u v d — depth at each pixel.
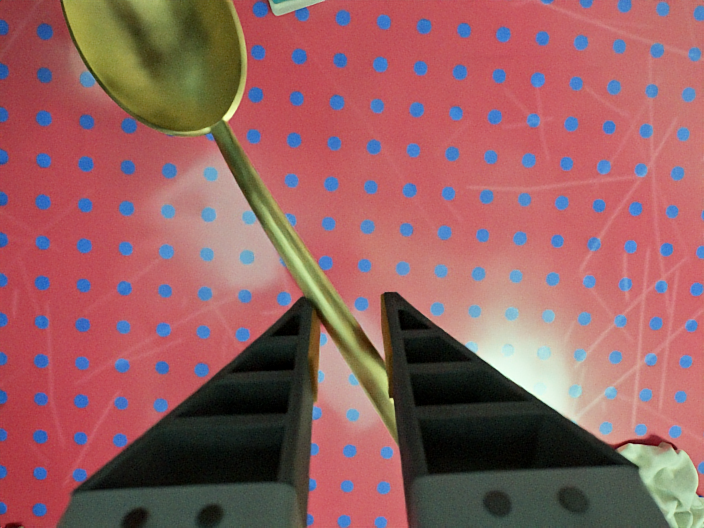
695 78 0.377
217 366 0.381
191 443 0.100
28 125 0.354
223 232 0.370
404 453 0.097
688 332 0.400
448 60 0.366
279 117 0.363
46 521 0.386
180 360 0.379
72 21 0.157
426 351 0.124
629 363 0.400
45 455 0.381
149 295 0.372
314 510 0.398
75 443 0.381
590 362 0.398
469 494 0.081
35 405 0.376
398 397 0.105
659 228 0.389
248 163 0.141
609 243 0.388
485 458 0.104
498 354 0.393
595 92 0.374
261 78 0.359
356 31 0.360
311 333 0.127
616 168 0.382
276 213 0.136
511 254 0.384
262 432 0.098
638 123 0.379
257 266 0.374
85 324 0.372
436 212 0.377
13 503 0.383
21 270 0.365
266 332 0.127
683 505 0.381
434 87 0.367
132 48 0.168
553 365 0.396
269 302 0.378
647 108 0.378
